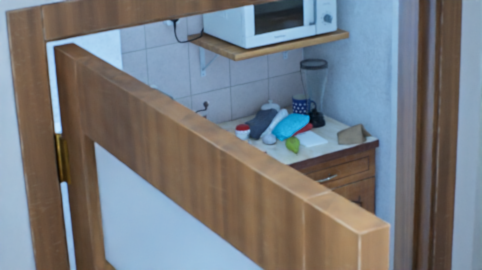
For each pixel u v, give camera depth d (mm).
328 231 1037
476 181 2346
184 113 1335
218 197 1246
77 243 1782
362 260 1000
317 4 4289
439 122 2211
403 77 2268
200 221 1310
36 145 1711
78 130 1650
